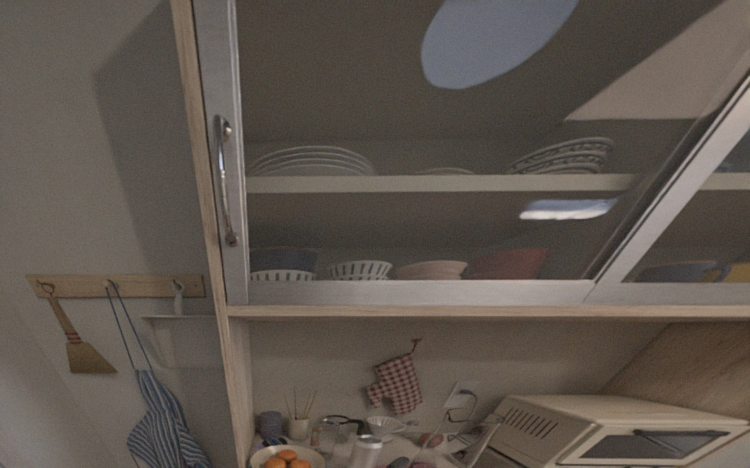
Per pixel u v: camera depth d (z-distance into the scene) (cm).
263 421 79.7
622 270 34.5
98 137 46.0
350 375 76.8
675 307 37.1
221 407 88.2
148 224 54.4
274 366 75.2
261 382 79.1
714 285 37.3
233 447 102.1
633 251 33.0
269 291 37.1
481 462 66.9
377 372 75.9
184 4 21.6
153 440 92.3
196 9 22.0
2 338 63.9
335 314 38.7
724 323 56.6
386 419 85.7
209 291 63.1
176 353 72.2
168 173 49.0
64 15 37.8
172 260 58.8
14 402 67.1
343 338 69.0
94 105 43.5
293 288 36.8
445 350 70.8
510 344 69.3
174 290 60.0
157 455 96.9
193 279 60.2
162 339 69.3
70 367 74.7
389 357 72.5
